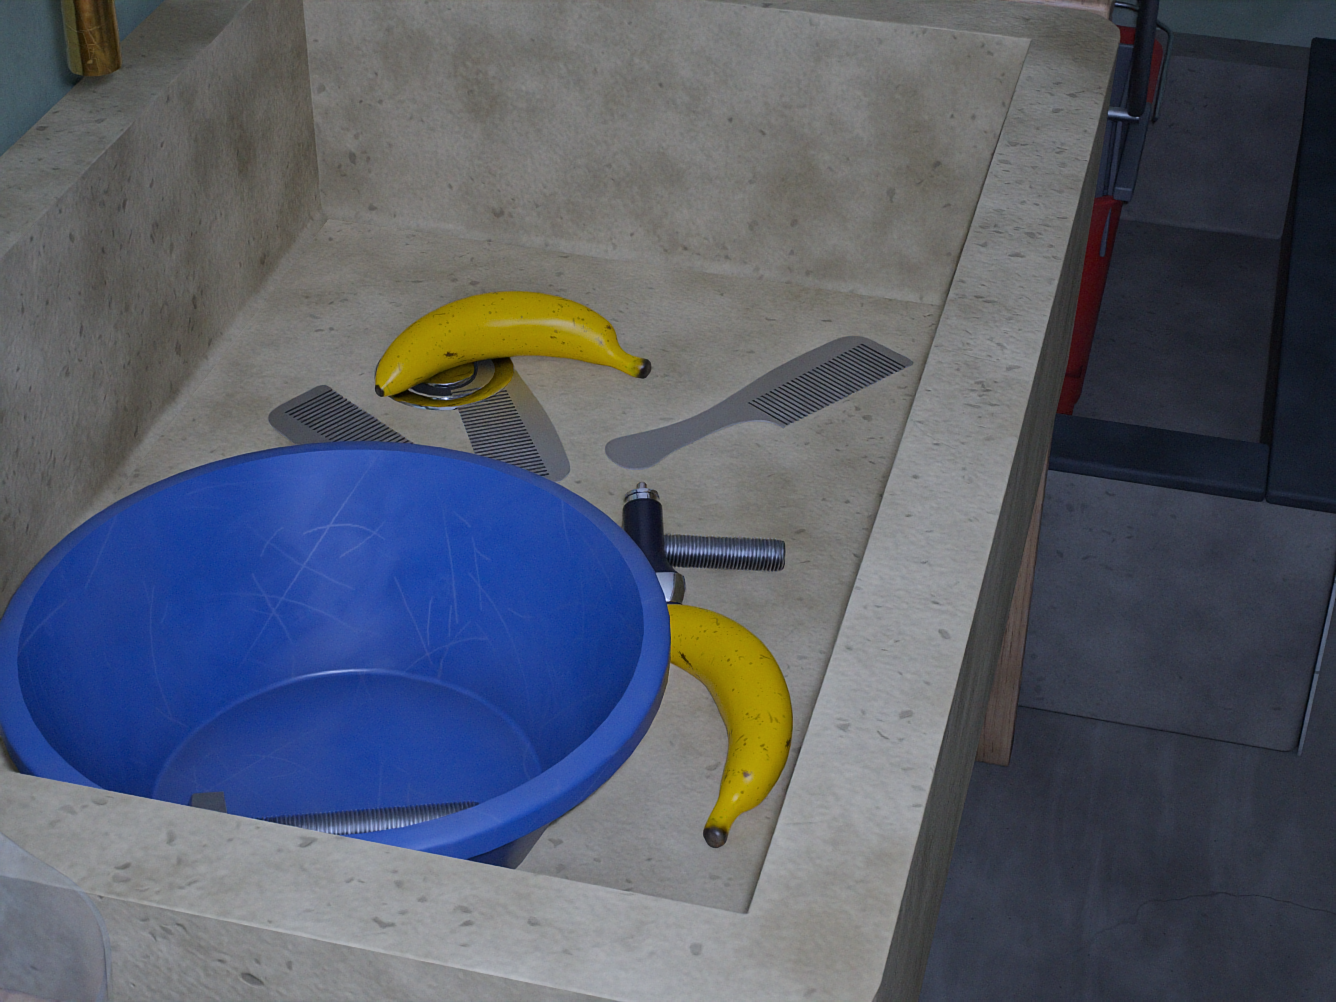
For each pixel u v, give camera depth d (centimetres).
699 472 137.5
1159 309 275.2
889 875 85.6
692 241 155.7
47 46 134.0
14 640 107.5
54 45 134.7
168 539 117.3
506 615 119.3
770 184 152.1
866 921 83.8
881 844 86.9
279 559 120.3
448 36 152.3
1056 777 218.9
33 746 101.8
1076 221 128.6
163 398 141.2
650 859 111.9
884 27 144.6
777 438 140.4
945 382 112.0
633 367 144.8
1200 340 269.8
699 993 81.0
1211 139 284.3
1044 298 118.3
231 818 87.6
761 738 114.0
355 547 120.9
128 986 87.1
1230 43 282.5
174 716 117.4
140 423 138.6
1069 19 145.0
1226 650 216.8
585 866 111.5
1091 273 245.5
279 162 153.4
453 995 82.8
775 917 83.9
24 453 125.5
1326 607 212.5
